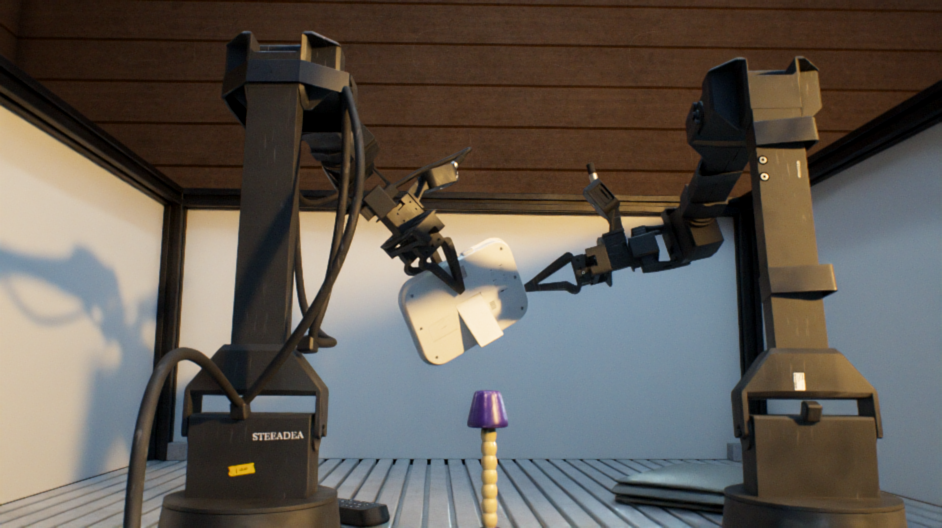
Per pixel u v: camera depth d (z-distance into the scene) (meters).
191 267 1.641
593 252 0.917
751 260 1.664
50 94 1.066
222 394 0.538
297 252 0.675
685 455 1.625
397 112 1.851
